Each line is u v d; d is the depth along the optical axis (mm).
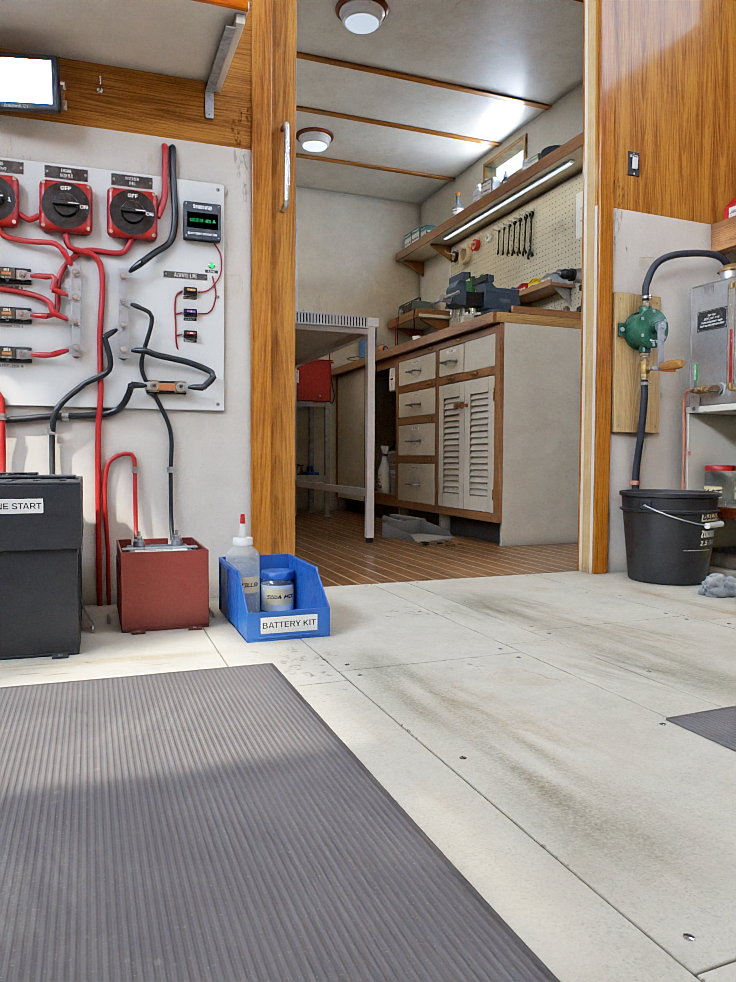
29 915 518
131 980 454
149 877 570
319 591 1426
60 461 1608
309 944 492
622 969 470
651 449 2194
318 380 4105
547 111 3415
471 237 4075
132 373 1642
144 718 924
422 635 1384
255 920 518
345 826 654
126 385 1639
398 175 4264
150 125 1641
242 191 1722
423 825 663
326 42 2875
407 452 3576
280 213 1773
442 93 3284
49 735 863
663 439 2208
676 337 2209
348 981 456
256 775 760
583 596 1781
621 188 2111
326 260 4543
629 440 2162
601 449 2113
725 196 2255
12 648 1194
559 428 2871
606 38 2056
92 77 1591
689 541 1912
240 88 1708
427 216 4654
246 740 855
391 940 496
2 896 540
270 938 498
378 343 4693
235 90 1704
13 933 497
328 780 749
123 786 731
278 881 567
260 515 1763
